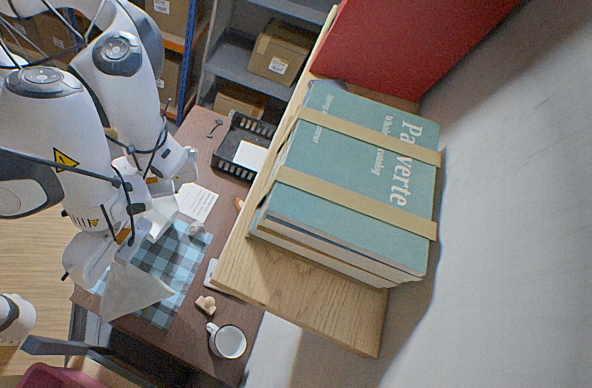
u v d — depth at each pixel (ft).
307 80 1.572
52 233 3.128
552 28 0.953
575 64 0.817
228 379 2.230
